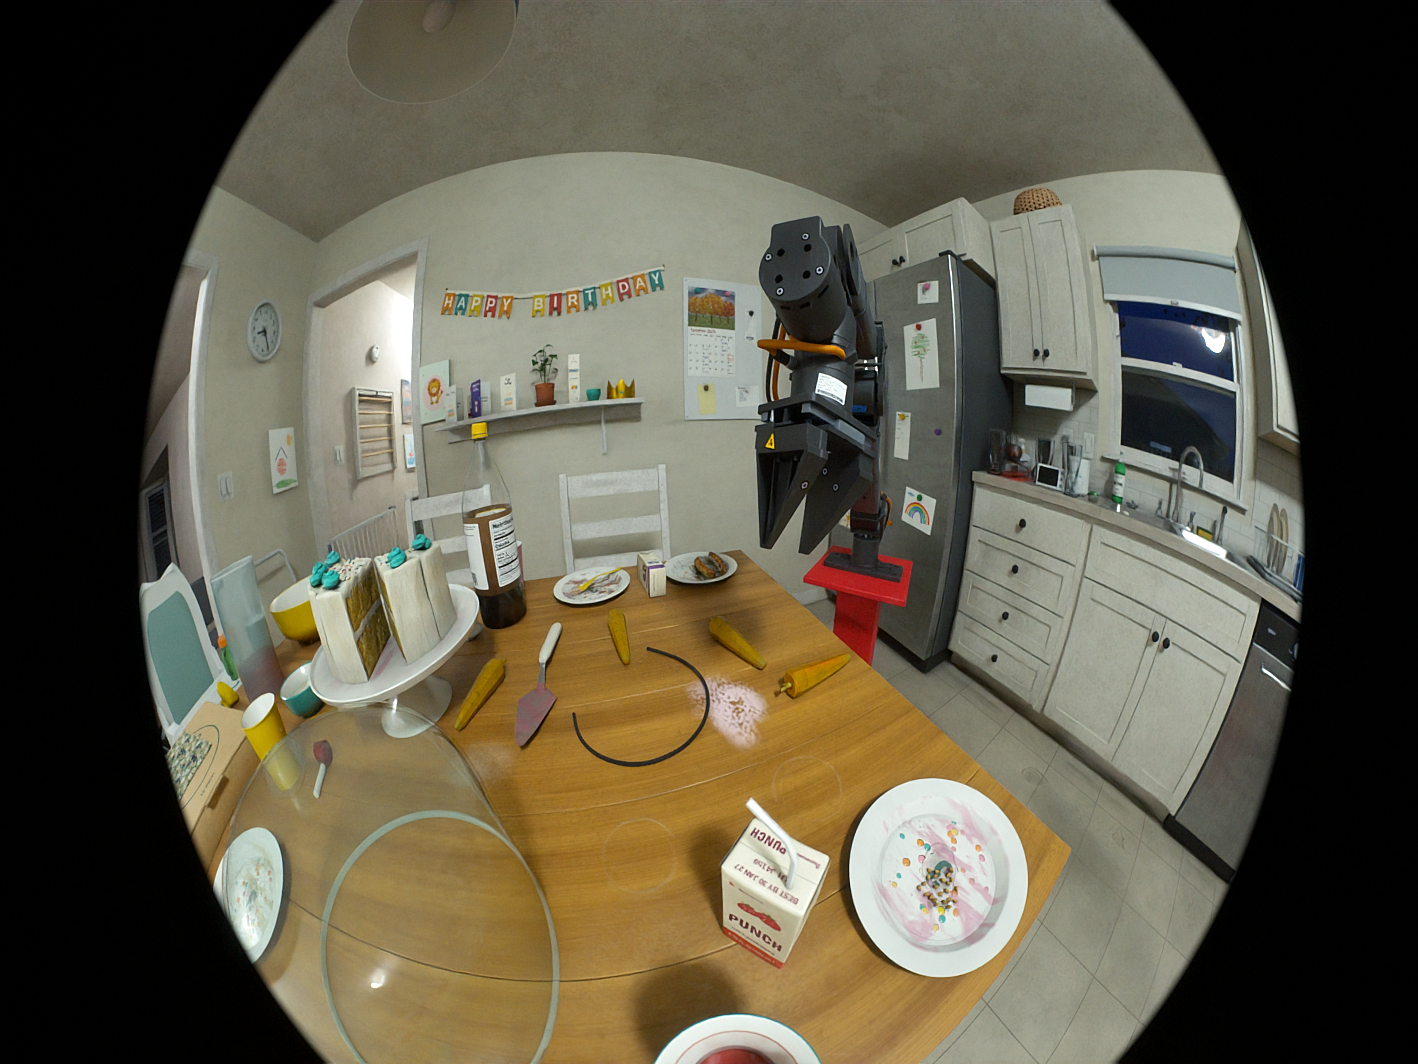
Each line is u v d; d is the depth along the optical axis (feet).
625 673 1.540
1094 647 2.373
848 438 0.894
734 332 5.756
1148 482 2.159
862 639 2.389
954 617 4.917
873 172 4.502
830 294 0.710
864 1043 0.272
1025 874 0.439
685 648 1.739
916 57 1.705
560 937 0.504
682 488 6.120
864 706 1.285
